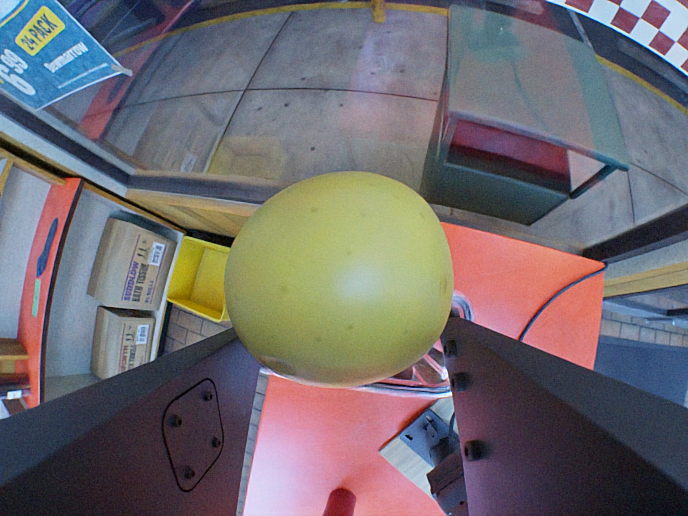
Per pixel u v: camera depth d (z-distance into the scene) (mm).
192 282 1552
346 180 56
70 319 1027
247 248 53
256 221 56
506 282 458
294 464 448
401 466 412
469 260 478
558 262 447
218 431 58
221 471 55
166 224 1362
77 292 1066
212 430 56
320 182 58
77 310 1072
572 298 428
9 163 502
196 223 1302
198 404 52
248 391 81
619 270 520
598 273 419
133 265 1206
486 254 474
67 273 994
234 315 56
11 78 264
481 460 53
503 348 56
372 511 405
